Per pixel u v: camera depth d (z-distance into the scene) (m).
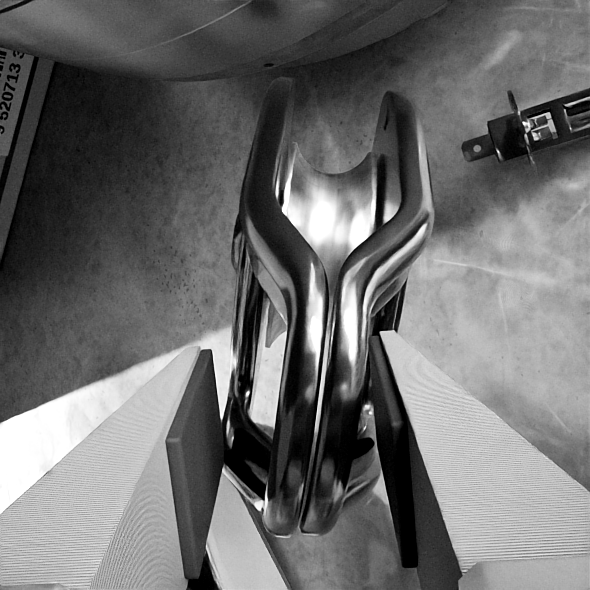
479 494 0.066
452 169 0.213
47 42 0.150
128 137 0.293
